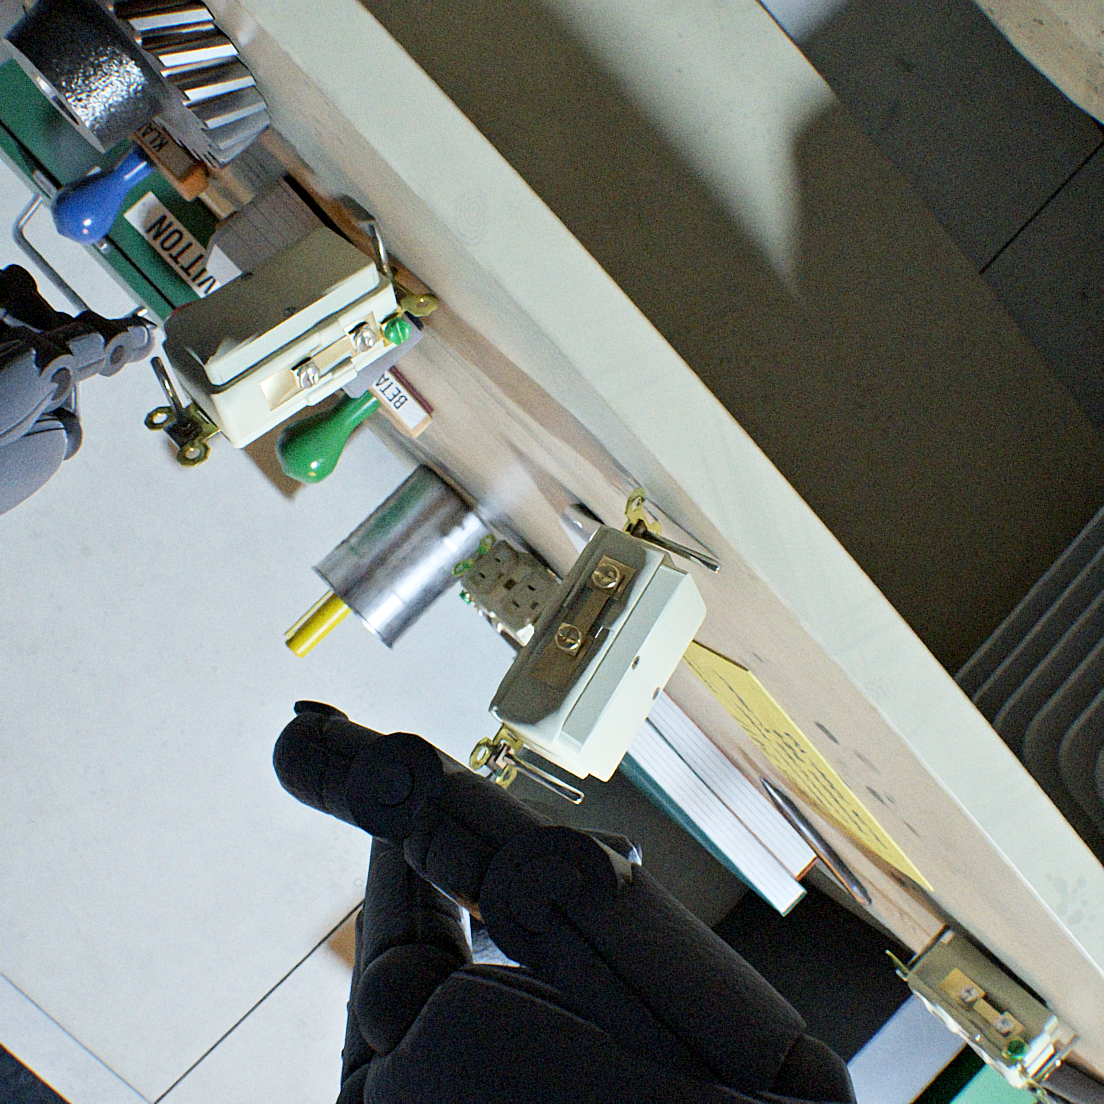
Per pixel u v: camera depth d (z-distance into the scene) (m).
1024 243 1.100
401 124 0.348
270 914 0.989
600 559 0.396
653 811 1.054
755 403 0.992
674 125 0.964
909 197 1.011
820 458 1.007
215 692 0.969
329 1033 1.005
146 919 0.967
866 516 1.019
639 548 0.394
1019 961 0.523
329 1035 1.005
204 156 0.431
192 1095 0.983
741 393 0.989
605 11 0.946
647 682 0.397
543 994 0.185
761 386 0.992
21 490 0.424
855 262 1.004
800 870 0.791
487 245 0.356
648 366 0.368
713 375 0.983
